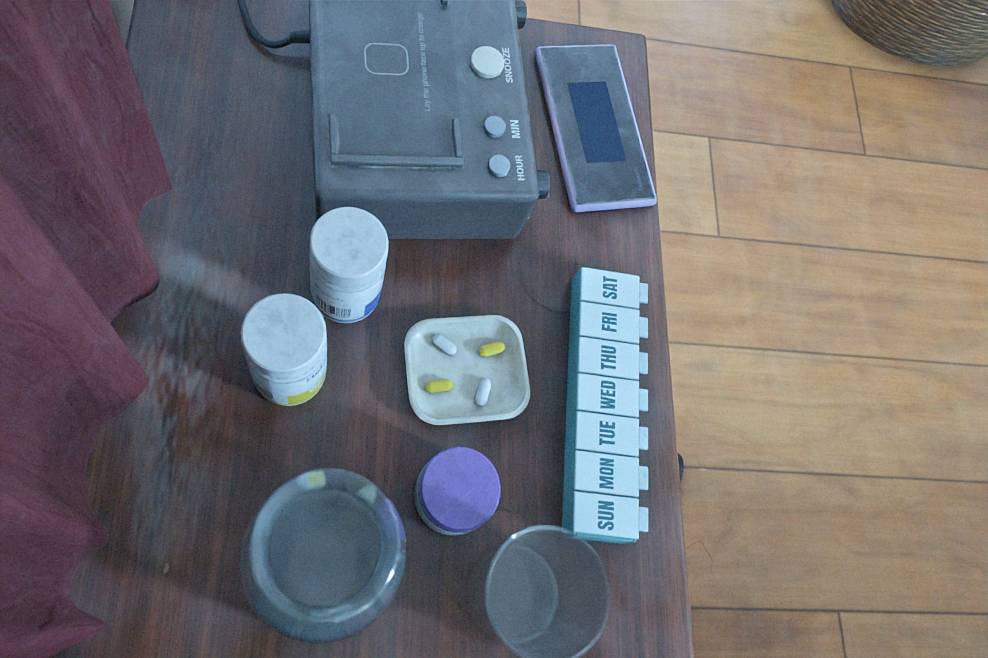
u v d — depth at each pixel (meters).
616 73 0.640
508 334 0.547
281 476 0.492
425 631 0.478
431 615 0.481
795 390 1.220
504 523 0.509
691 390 1.186
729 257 1.280
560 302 0.571
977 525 1.200
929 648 1.120
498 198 0.511
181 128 0.560
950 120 1.475
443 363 0.533
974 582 1.167
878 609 1.125
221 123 0.567
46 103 0.288
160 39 0.581
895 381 1.259
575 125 0.614
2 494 0.275
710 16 1.451
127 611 0.451
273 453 0.496
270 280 0.534
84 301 0.318
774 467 1.169
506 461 0.523
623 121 0.625
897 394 1.252
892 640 1.113
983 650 1.134
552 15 1.382
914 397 1.256
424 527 0.498
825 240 1.328
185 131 0.560
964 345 1.308
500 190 0.510
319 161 0.492
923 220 1.382
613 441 0.513
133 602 0.454
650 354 0.570
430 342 0.537
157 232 0.531
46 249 0.275
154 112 0.560
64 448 0.382
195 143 0.558
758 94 1.410
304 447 0.501
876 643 1.107
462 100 0.528
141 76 0.568
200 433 0.492
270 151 0.567
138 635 0.448
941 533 1.184
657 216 0.613
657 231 0.608
